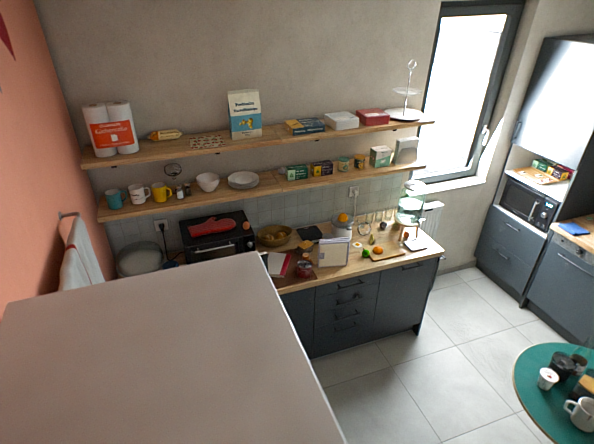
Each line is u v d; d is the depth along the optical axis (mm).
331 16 2280
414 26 2483
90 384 725
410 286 2885
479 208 3592
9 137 1196
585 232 2913
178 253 2713
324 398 700
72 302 903
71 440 640
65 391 713
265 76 2328
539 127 3010
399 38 2490
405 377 2924
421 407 2725
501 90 3098
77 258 1365
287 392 710
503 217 3485
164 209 2250
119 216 2181
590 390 1537
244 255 1051
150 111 2212
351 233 2828
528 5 2771
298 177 2536
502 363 3032
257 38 2205
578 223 3038
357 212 3107
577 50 2658
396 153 2727
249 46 2213
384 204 3160
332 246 2498
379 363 3026
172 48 2089
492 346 3168
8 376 740
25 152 1309
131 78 2097
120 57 2031
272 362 764
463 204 3492
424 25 2502
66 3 1849
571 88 2737
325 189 2886
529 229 3257
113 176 2329
